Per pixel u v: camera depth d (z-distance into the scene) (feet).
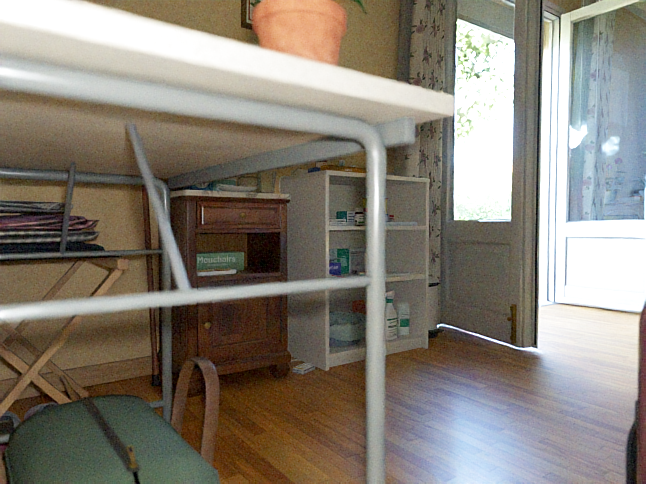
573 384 5.745
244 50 1.194
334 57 1.691
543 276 12.176
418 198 7.413
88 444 2.429
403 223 7.119
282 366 5.936
